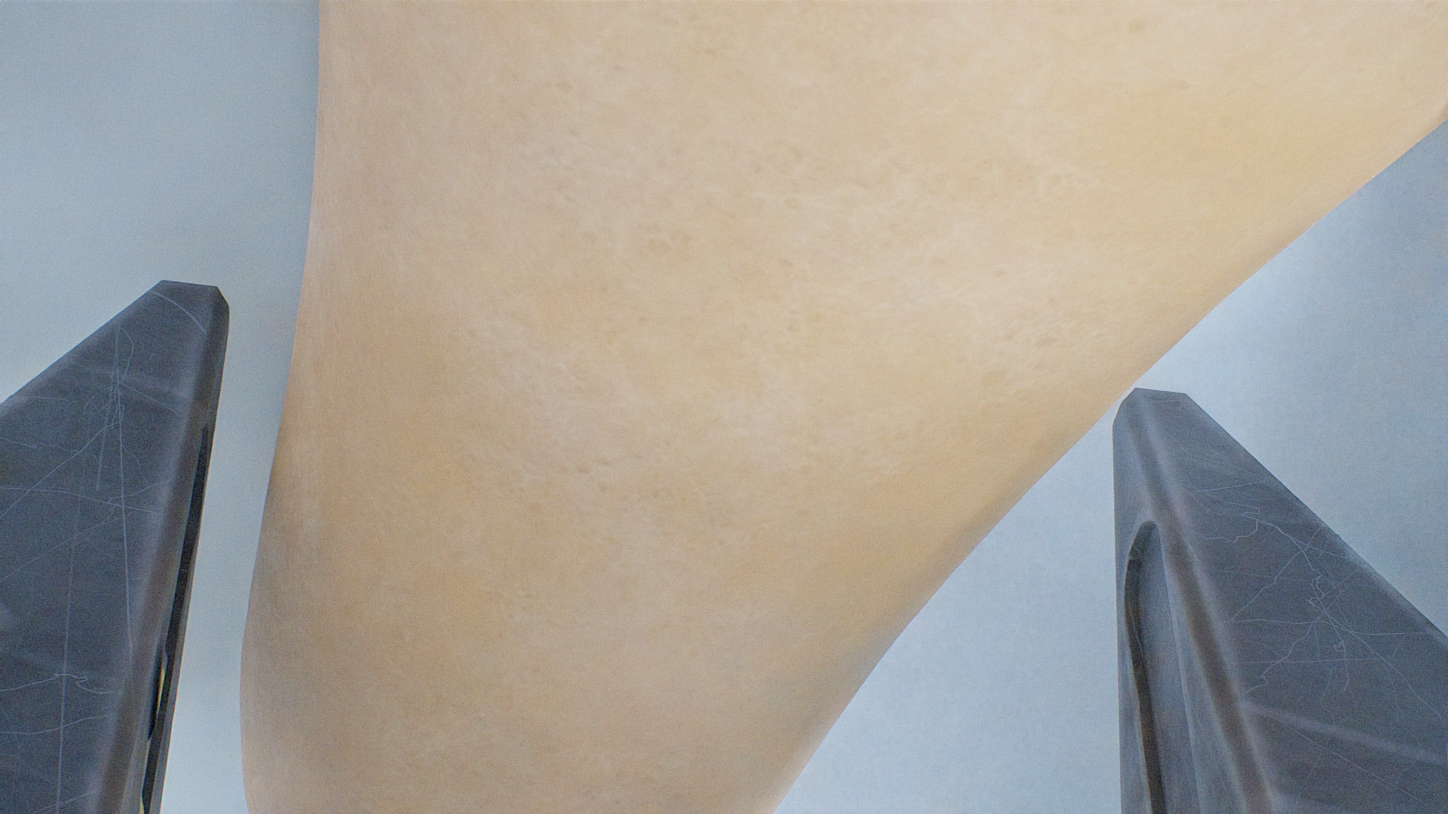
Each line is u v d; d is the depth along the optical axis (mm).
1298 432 173
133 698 123
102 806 116
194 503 149
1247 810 130
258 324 166
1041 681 176
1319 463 174
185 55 162
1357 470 174
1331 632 142
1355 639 142
